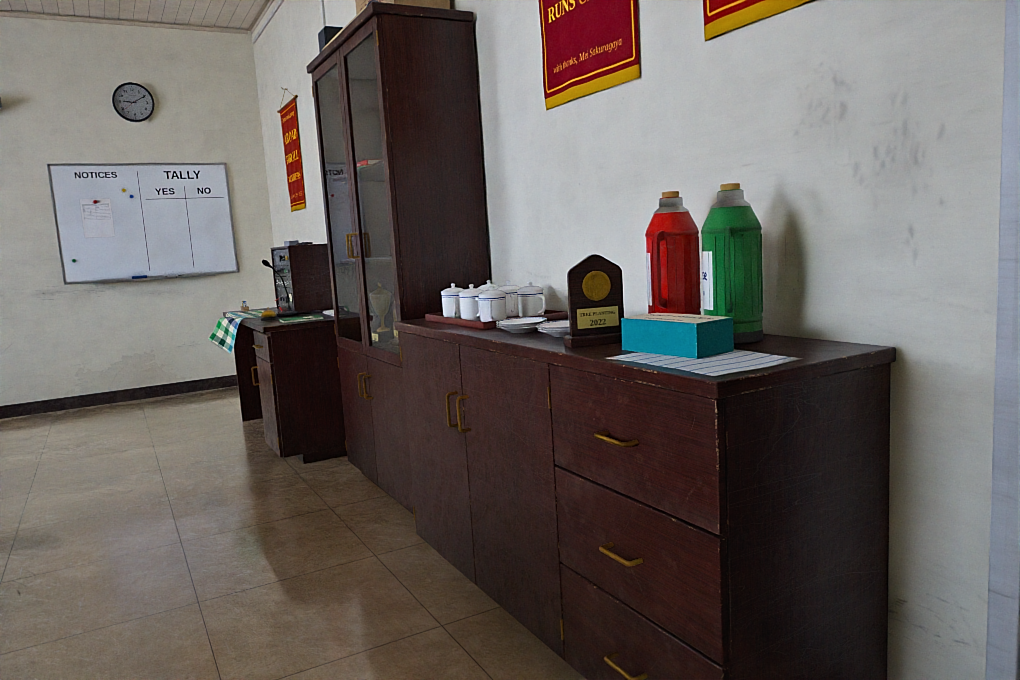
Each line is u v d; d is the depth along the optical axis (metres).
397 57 2.635
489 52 2.706
